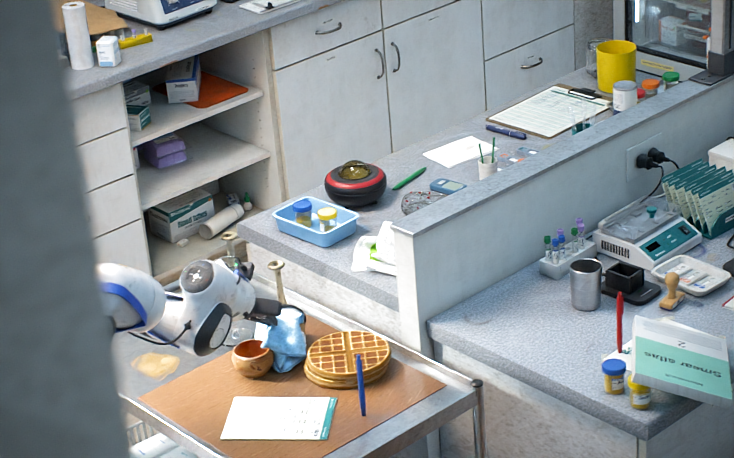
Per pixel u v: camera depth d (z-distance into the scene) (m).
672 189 3.699
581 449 3.202
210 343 3.048
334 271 3.666
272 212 3.943
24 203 0.459
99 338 0.492
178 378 3.356
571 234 3.679
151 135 5.187
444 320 3.408
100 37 5.205
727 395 2.994
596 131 3.690
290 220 3.879
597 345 3.270
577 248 3.560
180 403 3.269
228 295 3.069
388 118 5.832
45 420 0.487
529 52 6.258
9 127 0.449
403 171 4.098
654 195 3.858
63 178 0.466
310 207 3.819
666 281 3.361
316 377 3.282
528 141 4.204
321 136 5.631
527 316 3.396
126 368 3.411
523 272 3.570
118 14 5.349
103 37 4.947
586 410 3.122
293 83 5.469
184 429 3.184
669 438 3.106
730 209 3.652
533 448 3.319
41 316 0.475
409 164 4.133
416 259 3.341
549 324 3.360
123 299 2.761
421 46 5.840
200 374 3.363
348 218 3.820
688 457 3.175
